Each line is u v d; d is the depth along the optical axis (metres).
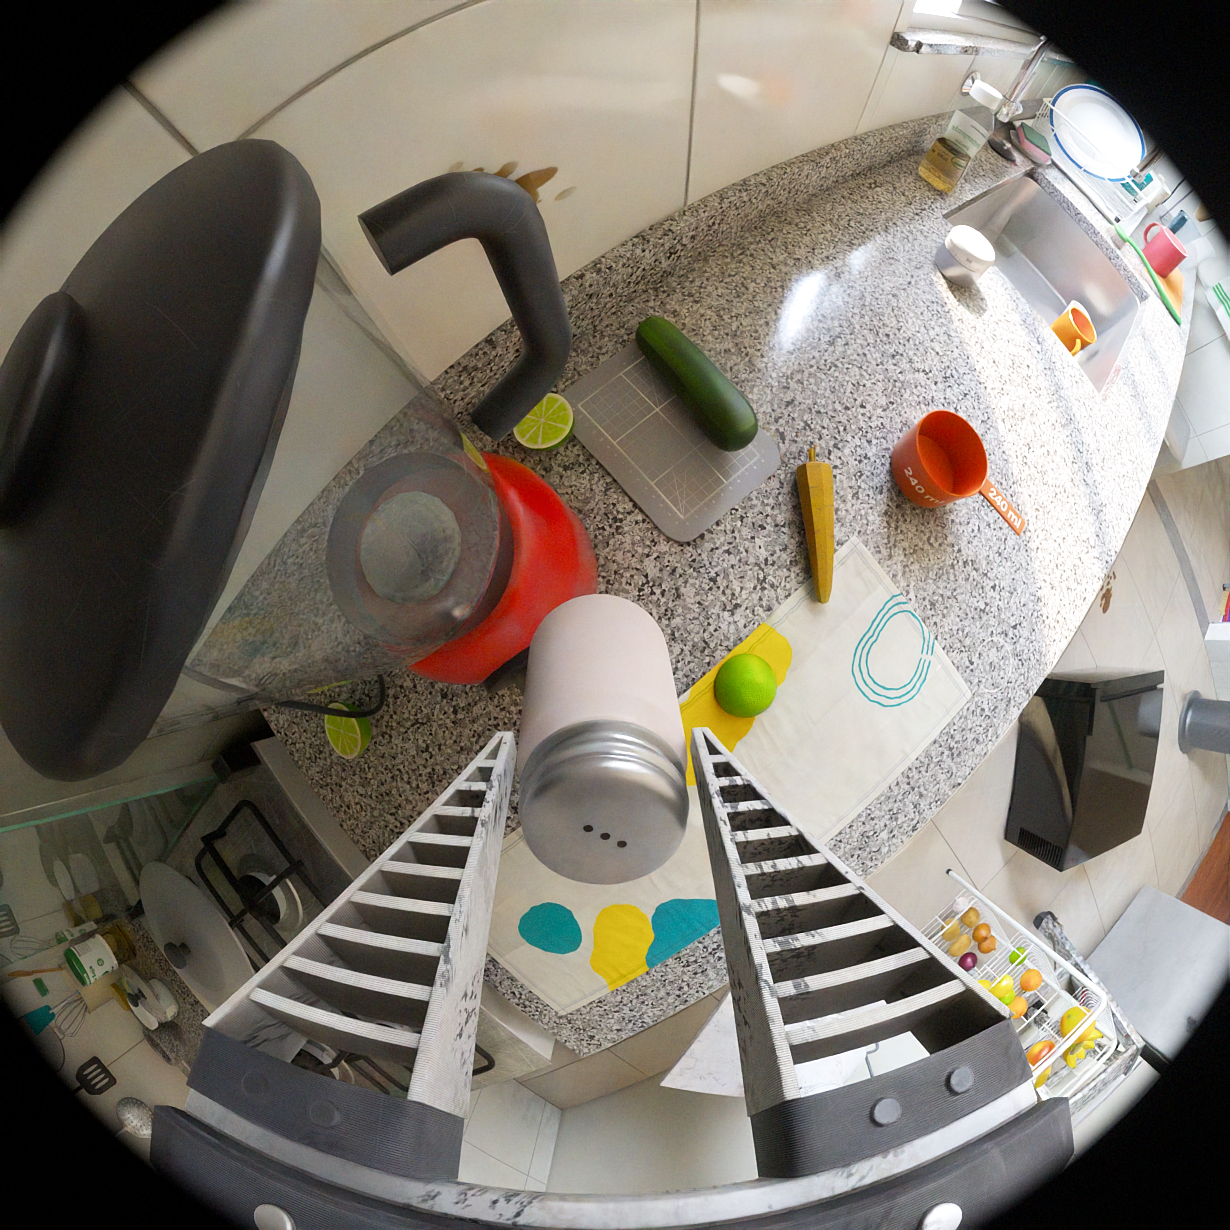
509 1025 0.436
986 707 0.374
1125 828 0.814
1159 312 0.350
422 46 0.102
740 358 0.403
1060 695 0.997
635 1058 1.224
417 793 0.410
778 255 0.404
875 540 0.389
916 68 0.222
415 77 0.118
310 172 0.134
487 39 0.114
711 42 0.163
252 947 0.436
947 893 1.173
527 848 0.400
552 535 0.280
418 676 0.414
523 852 0.400
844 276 0.399
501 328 0.348
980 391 0.384
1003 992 0.710
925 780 0.377
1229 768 0.979
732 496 0.396
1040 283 0.575
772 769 0.388
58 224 0.051
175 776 0.473
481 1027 0.427
